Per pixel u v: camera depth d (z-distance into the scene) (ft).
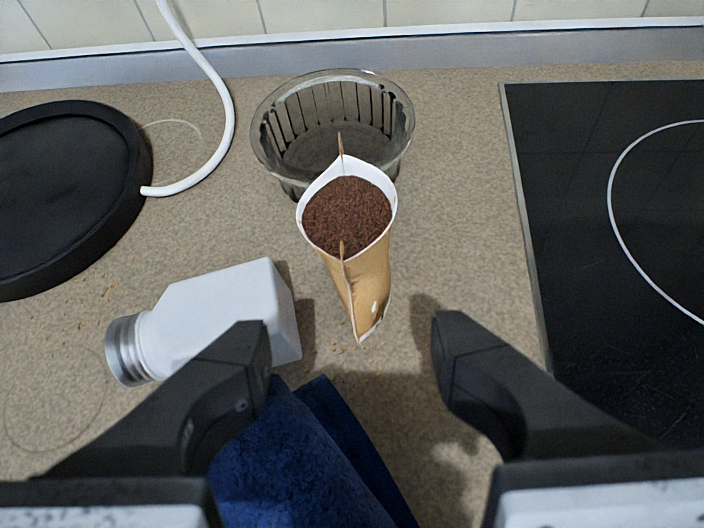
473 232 1.000
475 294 0.923
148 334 0.790
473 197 1.049
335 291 0.956
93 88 1.405
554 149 1.080
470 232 1.000
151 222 1.100
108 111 1.230
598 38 1.210
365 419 0.817
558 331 0.850
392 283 0.953
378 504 0.629
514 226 0.998
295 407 0.640
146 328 0.800
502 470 0.278
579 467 0.277
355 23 1.240
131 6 1.229
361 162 0.775
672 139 1.063
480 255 0.968
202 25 1.267
